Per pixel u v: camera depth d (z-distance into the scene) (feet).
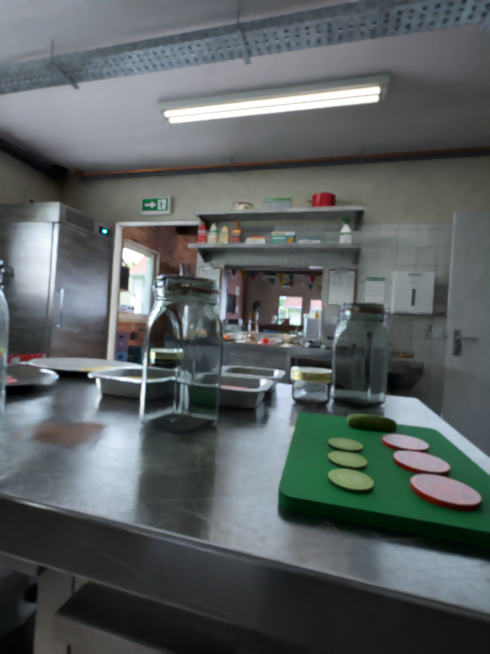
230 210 9.497
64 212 9.467
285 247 9.073
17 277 9.614
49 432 1.428
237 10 5.292
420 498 0.980
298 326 16.629
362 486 1.006
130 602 0.922
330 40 5.328
